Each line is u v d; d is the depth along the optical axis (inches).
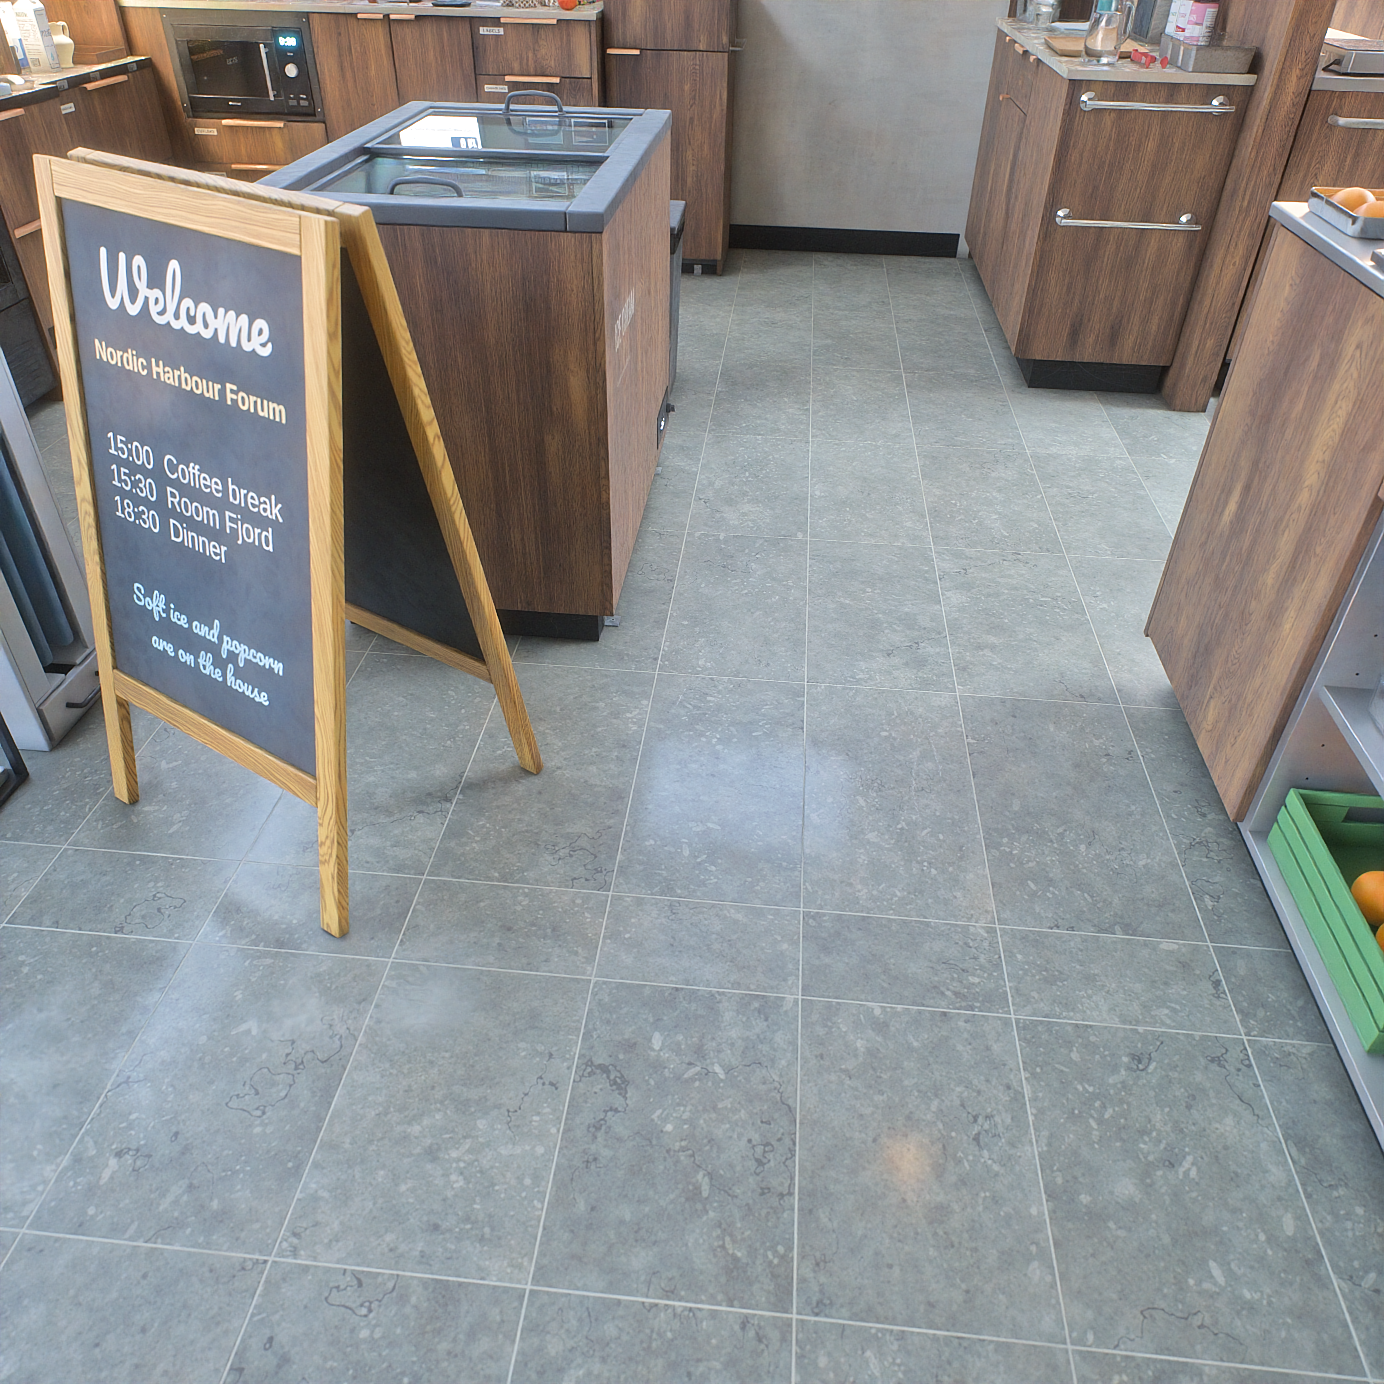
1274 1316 47.76
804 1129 54.58
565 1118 54.85
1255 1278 49.06
